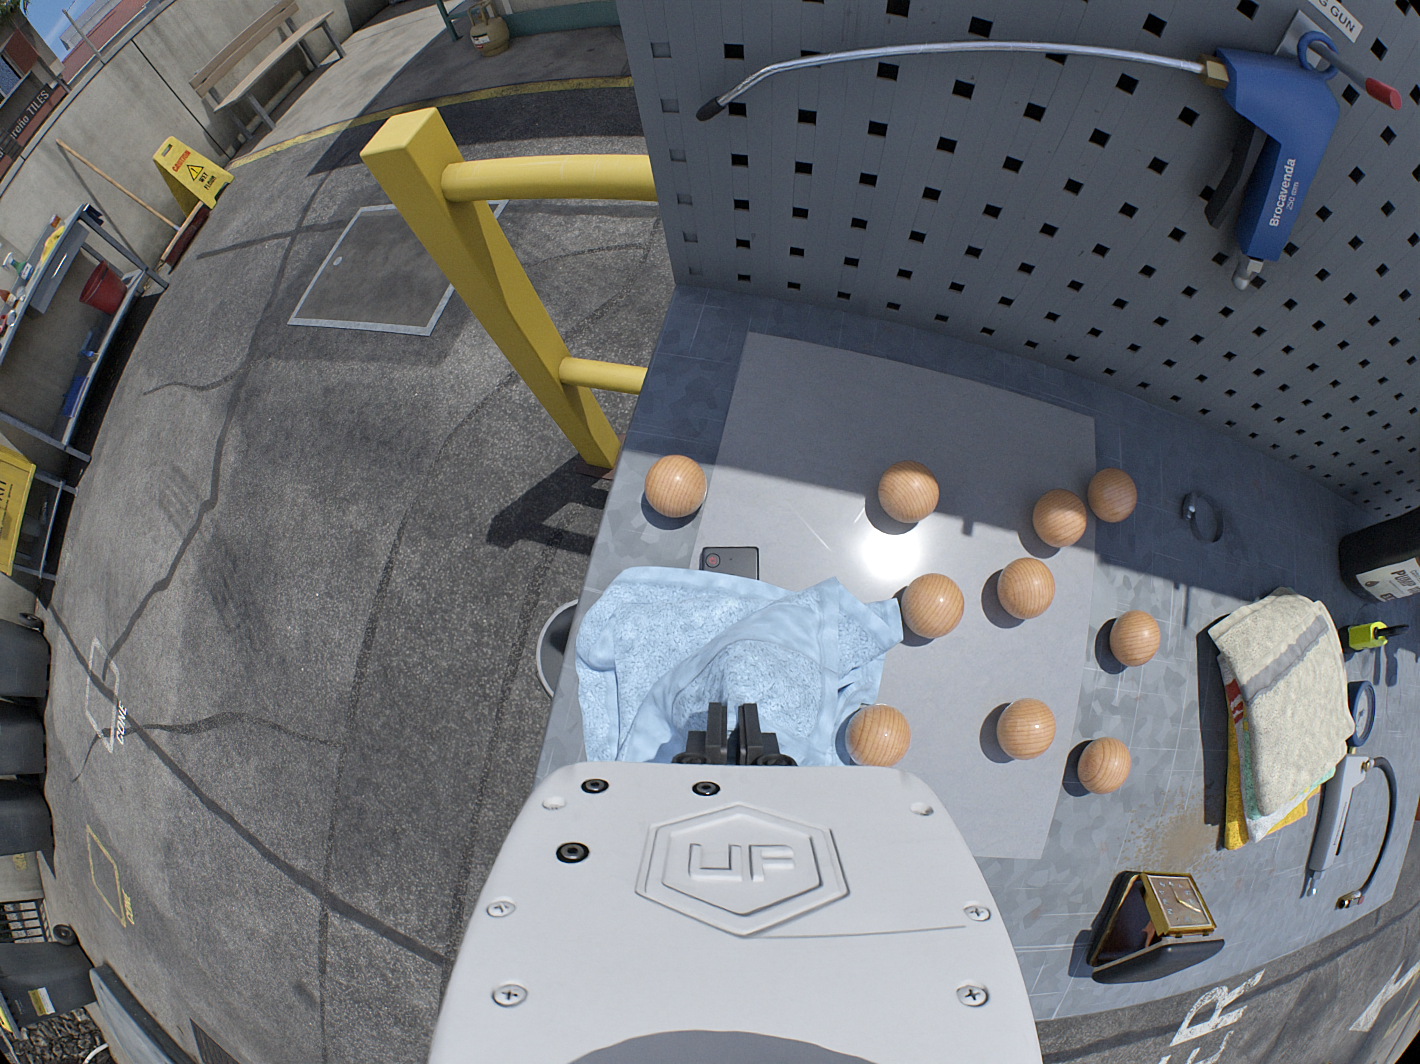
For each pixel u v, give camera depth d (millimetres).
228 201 2031
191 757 1184
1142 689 295
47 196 935
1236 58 78
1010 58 155
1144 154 165
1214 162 142
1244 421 305
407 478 1350
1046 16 125
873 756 274
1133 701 294
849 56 173
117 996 724
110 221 1511
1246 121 104
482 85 1904
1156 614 307
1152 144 157
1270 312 199
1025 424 351
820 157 255
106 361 1858
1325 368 200
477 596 1245
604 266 1473
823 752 216
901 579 332
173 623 1318
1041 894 266
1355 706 221
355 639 1245
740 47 209
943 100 193
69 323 1474
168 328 1771
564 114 1736
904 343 378
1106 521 314
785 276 367
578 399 991
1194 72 100
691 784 117
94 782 1169
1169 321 261
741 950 64
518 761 1138
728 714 193
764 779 120
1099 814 276
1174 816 264
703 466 365
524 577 1247
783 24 177
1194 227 186
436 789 1127
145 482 1510
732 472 360
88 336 1631
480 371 1415
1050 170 206
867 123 223
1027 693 304
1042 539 316
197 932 994
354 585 1285
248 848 1095
